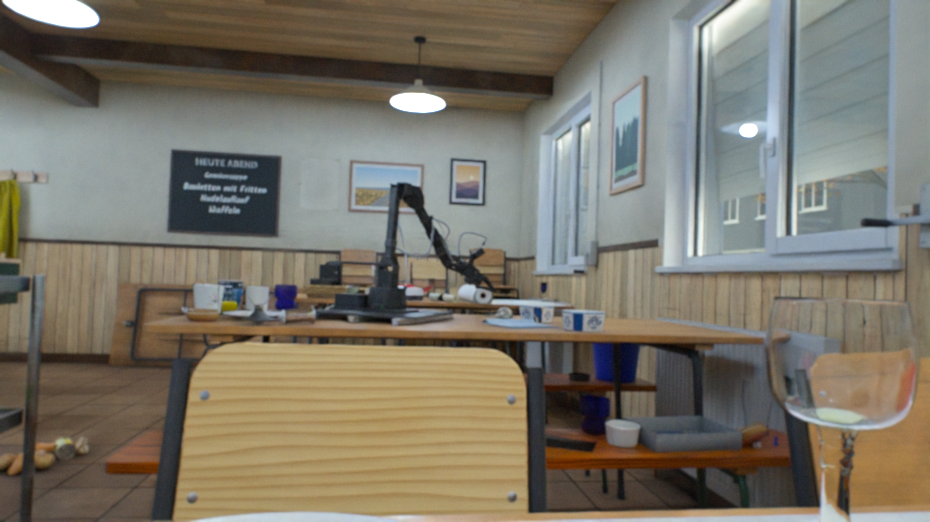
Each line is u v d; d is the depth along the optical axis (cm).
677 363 249.4
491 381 58.4
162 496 52.4
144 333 533.4
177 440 54.0
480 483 55.8
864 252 178.2
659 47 299.1
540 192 525.2
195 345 537.6
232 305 197.1
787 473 179.8
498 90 484.3
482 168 588.5
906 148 154.2
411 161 580.3
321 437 55.4
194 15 396.9
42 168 534.1
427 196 581.7
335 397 56.4
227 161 554.5
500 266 575.9
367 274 553.4
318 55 461.9
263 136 561.4
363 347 57.9
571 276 425.3
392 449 55.8
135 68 506.9
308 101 567.9
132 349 524.5
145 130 546.9
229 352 56.4
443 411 57.2
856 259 181.2
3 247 517.7
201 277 550.8
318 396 56.3
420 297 364.9
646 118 311.1
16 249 522.8
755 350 197.4
